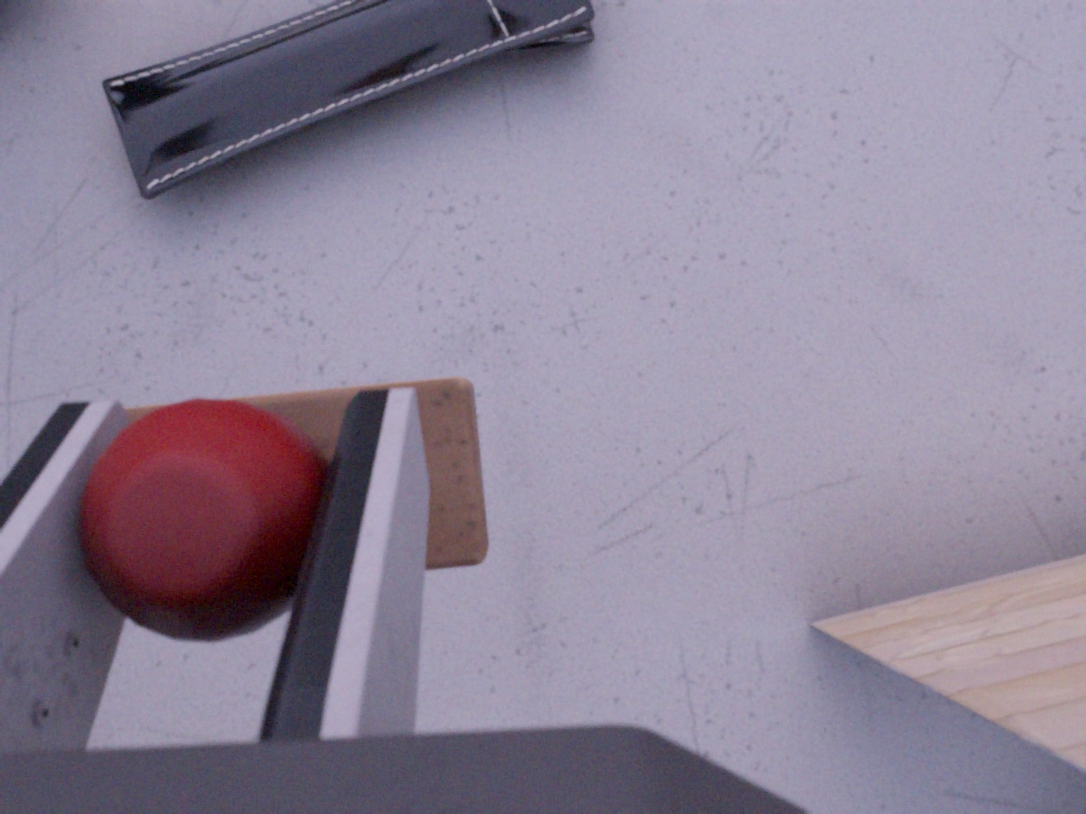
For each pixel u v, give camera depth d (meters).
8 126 0.314
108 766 0.063
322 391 0.154
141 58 0.315
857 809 0.279
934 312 0.295
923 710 0.281
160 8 0.317
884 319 0.295
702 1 0.310
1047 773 0.278
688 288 0.299
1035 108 0.301
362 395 0.121
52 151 0.313
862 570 0.287
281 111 0.294
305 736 0.077
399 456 0.109
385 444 0.112
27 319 0.306
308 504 0.108
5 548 0.097
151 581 0.101
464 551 0.154
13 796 0.062
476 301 0.301
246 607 0.105
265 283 0.305
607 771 0.063
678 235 0.301
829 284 0.297
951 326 0.294
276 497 0.105
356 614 0.088
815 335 0.296
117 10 0.317
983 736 0.280
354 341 0.301
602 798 0.061
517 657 0.288
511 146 0.307
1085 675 0.166
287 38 0.294
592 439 0.295
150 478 0.101
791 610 0.286
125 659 0.293
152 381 0.302
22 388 0.304
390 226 0.305
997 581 0.276
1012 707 0.158
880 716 0.282
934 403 0.292
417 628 0.117
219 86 0.293
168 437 0.104
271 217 0.307
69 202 0.310
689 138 0.304
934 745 0.280
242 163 0.310
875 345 0.294
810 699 0.283
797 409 0.293
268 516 0.103
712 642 0.286
